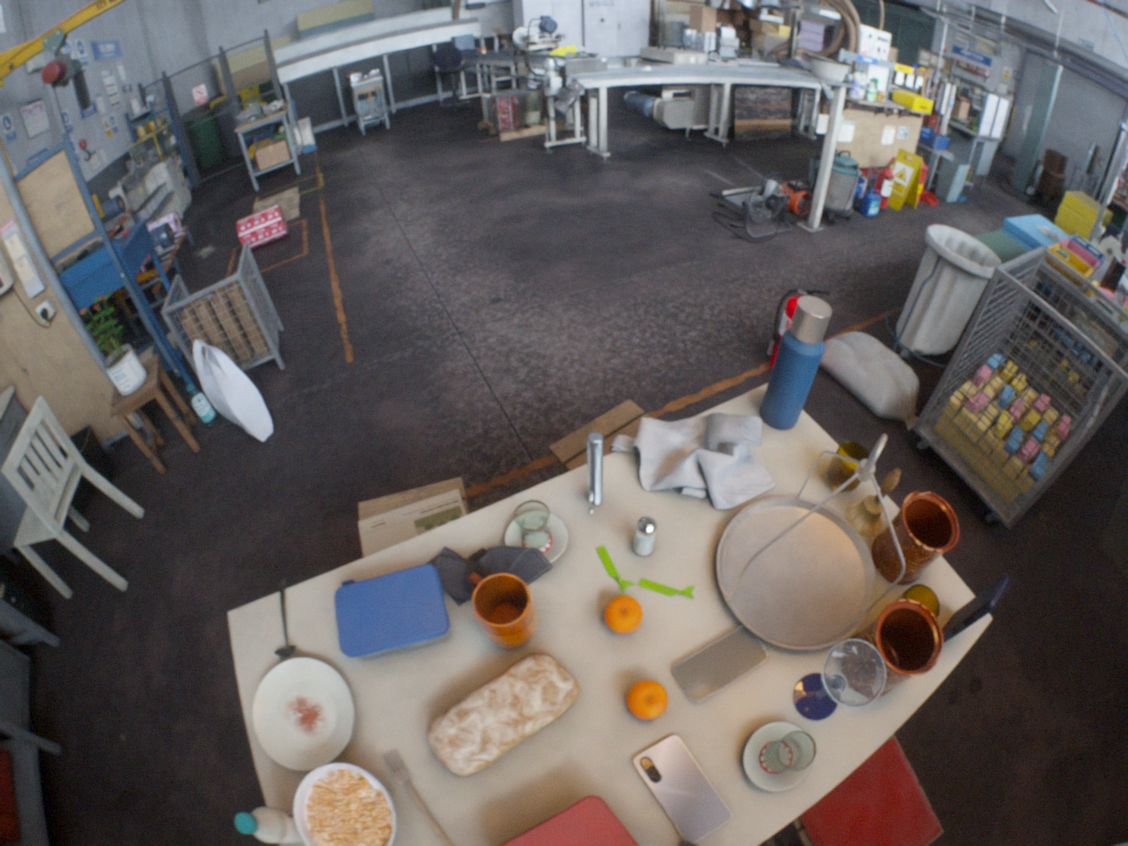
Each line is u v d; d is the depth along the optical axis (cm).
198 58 712.2
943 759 106.0
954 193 415.5
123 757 100.9
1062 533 153.8
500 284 282.2
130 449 203.5
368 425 210.0
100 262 145.5
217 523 174.3
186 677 128.3
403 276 295.8
